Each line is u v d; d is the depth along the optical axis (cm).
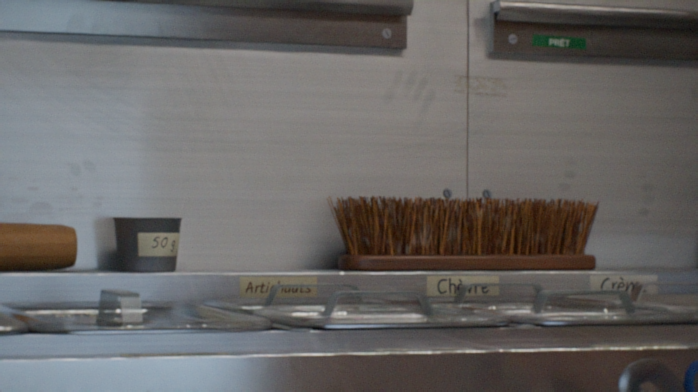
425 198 170.9
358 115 168.7
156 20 161.2
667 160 179.9
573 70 176.5
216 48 164.1
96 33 159.3
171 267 154.7
